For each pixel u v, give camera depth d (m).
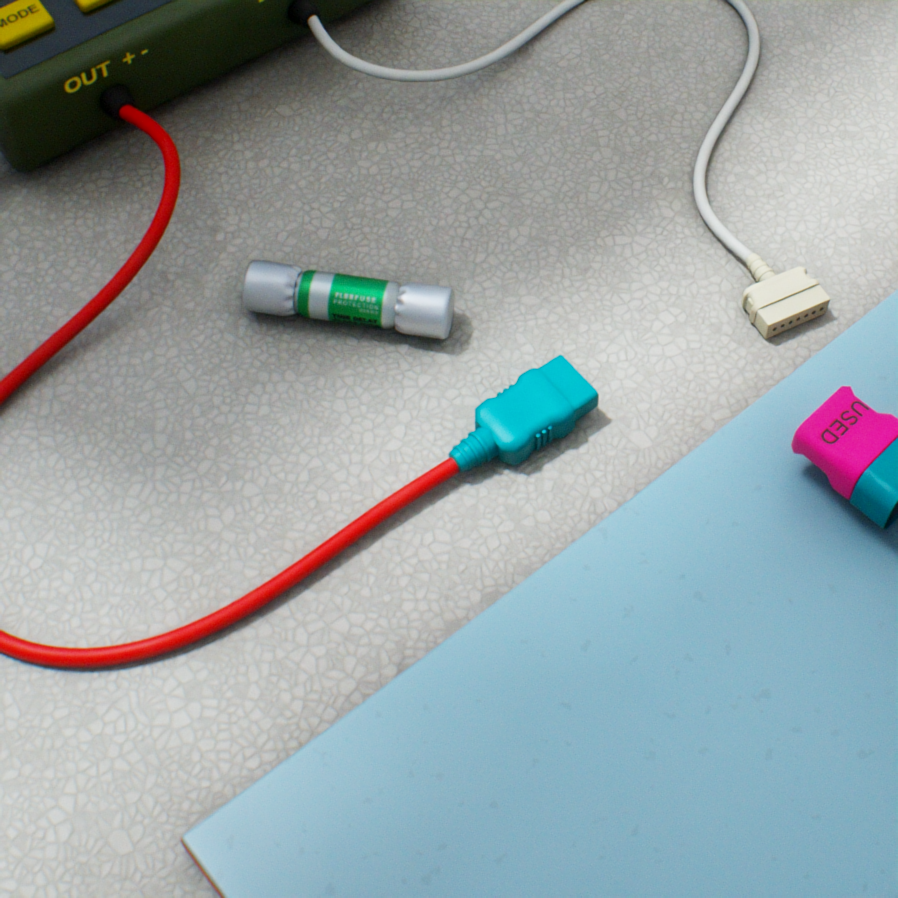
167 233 0.372
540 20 0.440
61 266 0.361
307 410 0.340
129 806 0.270
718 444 0.336
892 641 0.305
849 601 0.311
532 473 0.335
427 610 0.308
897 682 0.299
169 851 0.265
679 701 0.291
